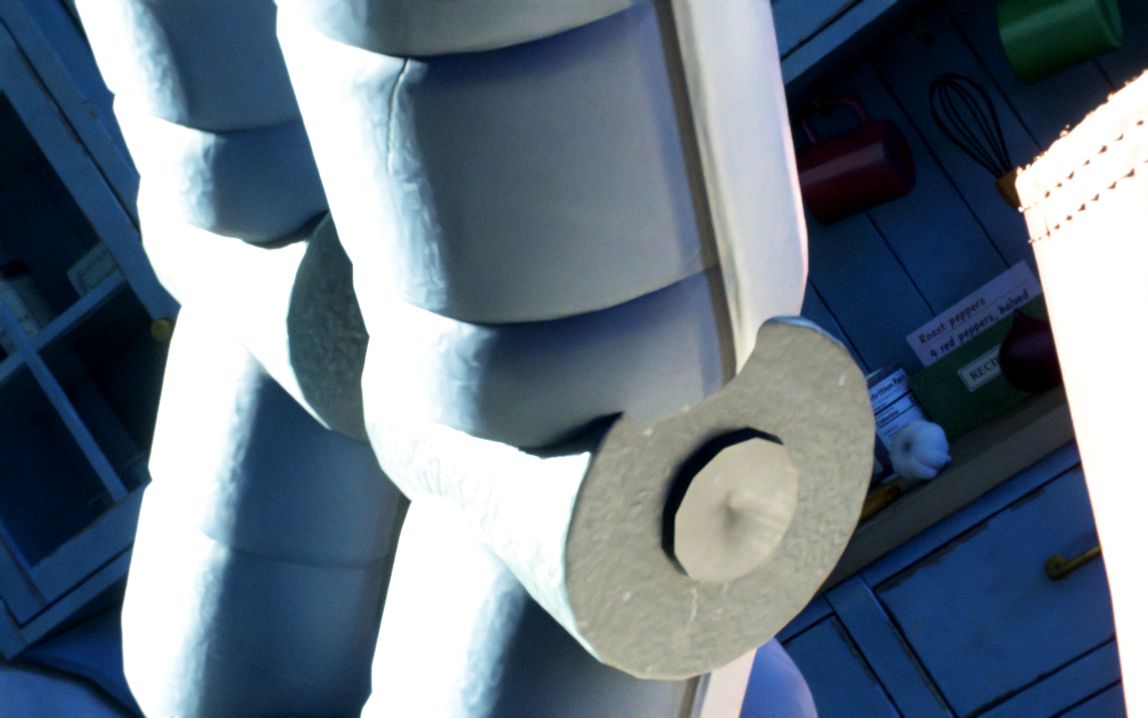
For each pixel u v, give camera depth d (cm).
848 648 201.8
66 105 243.3
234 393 9.3
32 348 250.9
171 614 9.6
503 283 7.0
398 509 9.5
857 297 241.5
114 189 242.9
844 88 238.0
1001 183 214.7
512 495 7.6
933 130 235.2
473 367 7.3
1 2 243.9
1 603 258.4
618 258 7.0
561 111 6.7
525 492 7.5
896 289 239.7
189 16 8.3
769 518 7.8
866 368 242.6
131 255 243.6
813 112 221.9
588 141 6.7
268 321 8.9
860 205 219.8
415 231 7.0
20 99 245.3
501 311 7.1
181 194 8.8
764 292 7.5
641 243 7.0
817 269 242.6
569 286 7.0
